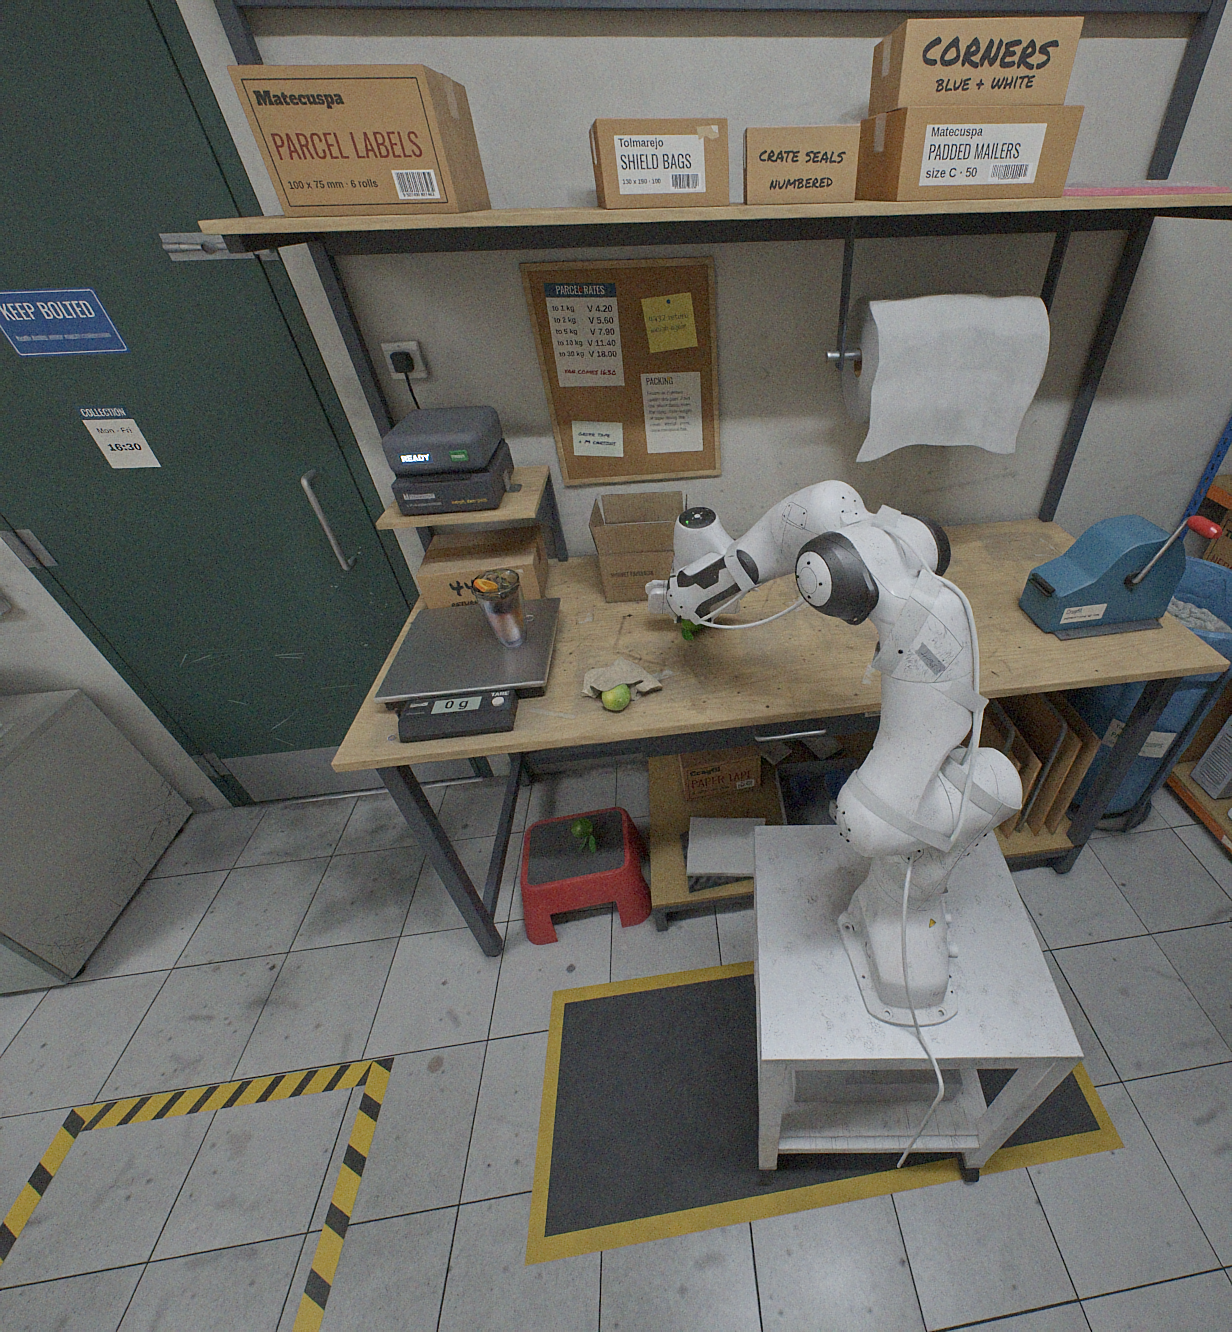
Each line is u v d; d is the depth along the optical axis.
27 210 1.078
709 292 1.298
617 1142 1.302
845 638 1.316
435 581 1.351
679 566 1.150
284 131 0.841
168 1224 1.215
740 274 1.295
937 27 0.881
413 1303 1.122
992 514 1.754
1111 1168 1.257
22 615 1.533
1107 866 1.808
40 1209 1.237
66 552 1.451
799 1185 1.241
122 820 1.735
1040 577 1.303
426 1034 1.481
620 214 0.924
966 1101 1.173
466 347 1.307
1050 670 1.218
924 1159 1.270
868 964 0.924
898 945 0.870
